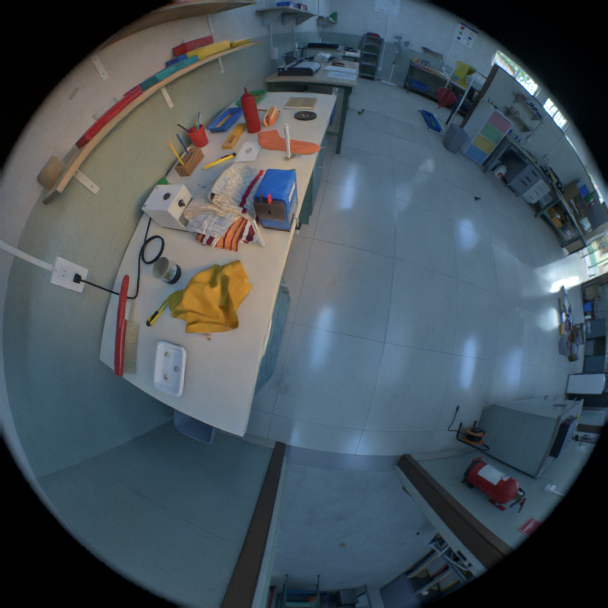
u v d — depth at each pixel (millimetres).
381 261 1251
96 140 139
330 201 1355
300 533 827
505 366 1051
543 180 844
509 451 523
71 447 192
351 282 1225
